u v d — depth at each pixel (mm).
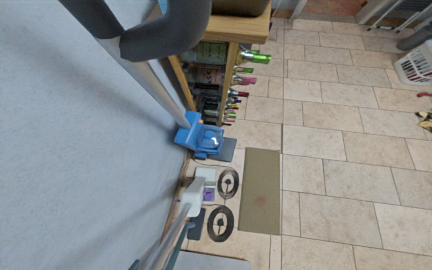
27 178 147
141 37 96
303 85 1294
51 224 181
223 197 915
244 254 799
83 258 246
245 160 1006
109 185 273
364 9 1617
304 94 1253
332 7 1811
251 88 1274
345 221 868
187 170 981
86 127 200
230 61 314
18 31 120
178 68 364
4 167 129
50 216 178
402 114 1179
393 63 1418
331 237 834
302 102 1220
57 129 165
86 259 254
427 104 1222
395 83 1313
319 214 881
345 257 798
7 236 141
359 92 1267
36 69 136
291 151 1042
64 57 156
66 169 185
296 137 1087
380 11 1528
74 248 223
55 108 158
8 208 138
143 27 92
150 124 379
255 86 1284
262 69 1369
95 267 282
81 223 227
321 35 1584
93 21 88
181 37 87
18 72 125
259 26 246
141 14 260
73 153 190
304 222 864
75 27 160
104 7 87
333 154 1036
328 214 882
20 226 150
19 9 118
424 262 792
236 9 244
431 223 868
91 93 196
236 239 826
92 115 205
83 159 206
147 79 154
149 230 547
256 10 241
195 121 425
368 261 792
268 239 828
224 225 854
